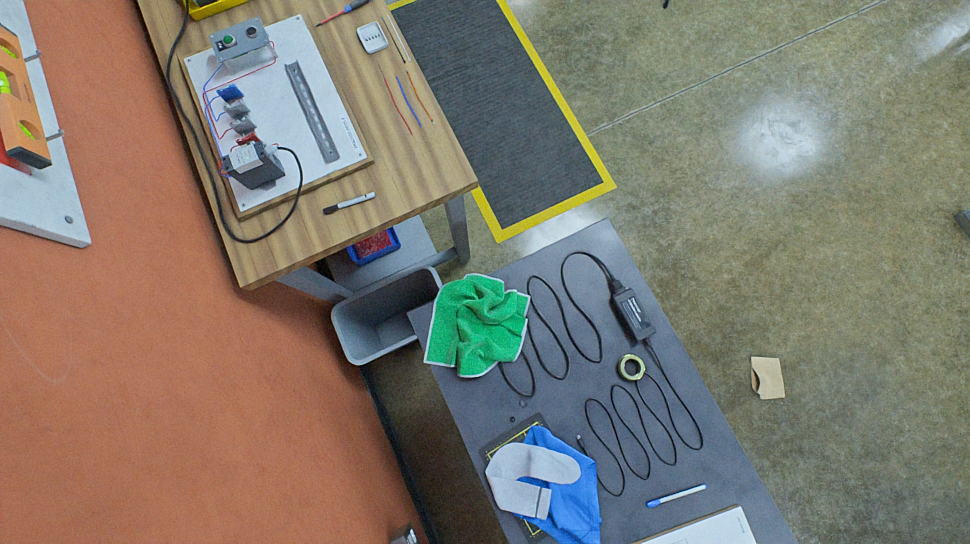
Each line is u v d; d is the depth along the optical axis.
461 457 1.723
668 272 1.899
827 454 1.725
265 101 1.061
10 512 0.398
